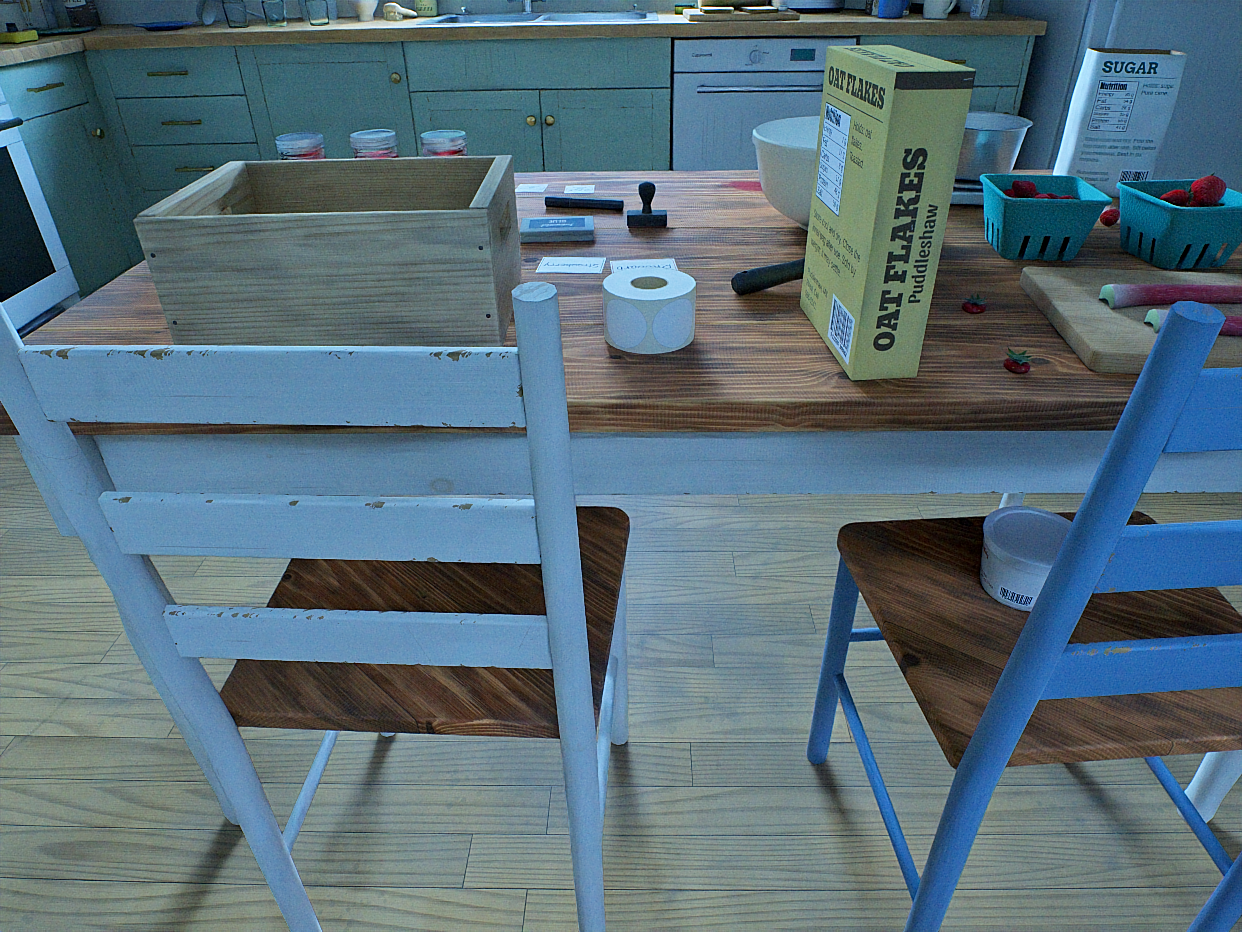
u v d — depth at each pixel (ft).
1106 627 2.949
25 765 4.238
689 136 9.005
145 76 8.709
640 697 4.602
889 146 2.126
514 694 2.726
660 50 8.524
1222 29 7.826
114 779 4.165
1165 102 4.019
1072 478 2.790
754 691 4.627
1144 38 7.888
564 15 9.615
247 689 2.755
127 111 8.908
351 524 2.002
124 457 2.796
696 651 4.897
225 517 2.010
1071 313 2.760
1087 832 3.848
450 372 1.712
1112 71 3.994
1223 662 2.147
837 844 3.825
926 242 2.277
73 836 3.890
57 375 1.762
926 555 3.315
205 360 1.724
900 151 2.134
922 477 2.796
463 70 8.654
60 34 8.661
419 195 3.125
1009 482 2.802
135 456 2.793
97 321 3.005
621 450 2.752
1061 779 4.099
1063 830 3.860
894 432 2.699
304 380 1.740
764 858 3.772
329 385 1.744
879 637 3.751
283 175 3.071
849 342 2.500
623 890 3.652
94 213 8.832
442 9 9.948
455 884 3.684
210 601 5.322
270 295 2.546
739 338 2.785
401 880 3.701
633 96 8.777
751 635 5.004
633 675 4.742
